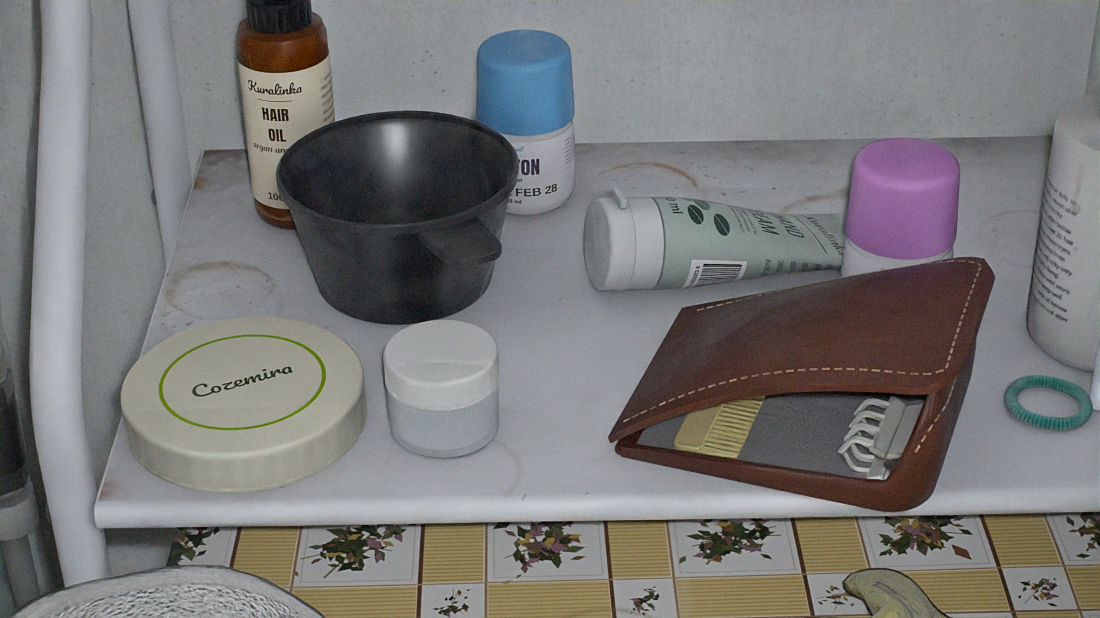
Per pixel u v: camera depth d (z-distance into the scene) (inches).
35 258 27.52
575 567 29.65
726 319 30.02
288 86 33.01
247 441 28.12
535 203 34.77
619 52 37.11
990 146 37.12
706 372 28.21
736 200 35.46
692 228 32.03
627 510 28.04
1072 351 30.36
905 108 37.82
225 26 36.75
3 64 37.15
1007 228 34.44
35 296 27.35
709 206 32.52
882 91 37.61
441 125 33.63
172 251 34.21
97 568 28.72
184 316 32.37
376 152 33.82
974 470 28.43
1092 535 30.09
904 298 27.97
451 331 29.19
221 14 36.61
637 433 29.16
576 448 29.05
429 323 29.39
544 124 33.95
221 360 29.93
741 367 27.72
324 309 32.49
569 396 30.21
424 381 28.08
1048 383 30.05
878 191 29.81
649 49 37.08
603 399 30.13
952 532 30.21
